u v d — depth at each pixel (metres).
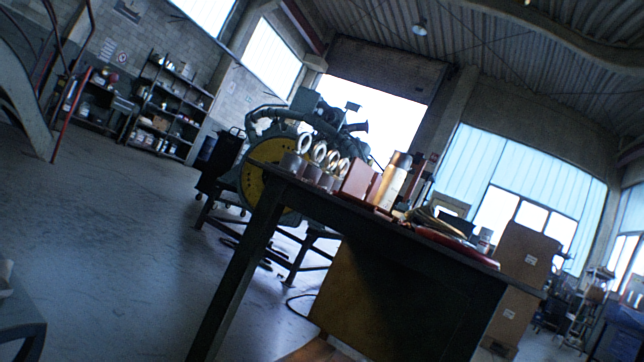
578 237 9.321
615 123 8.594
